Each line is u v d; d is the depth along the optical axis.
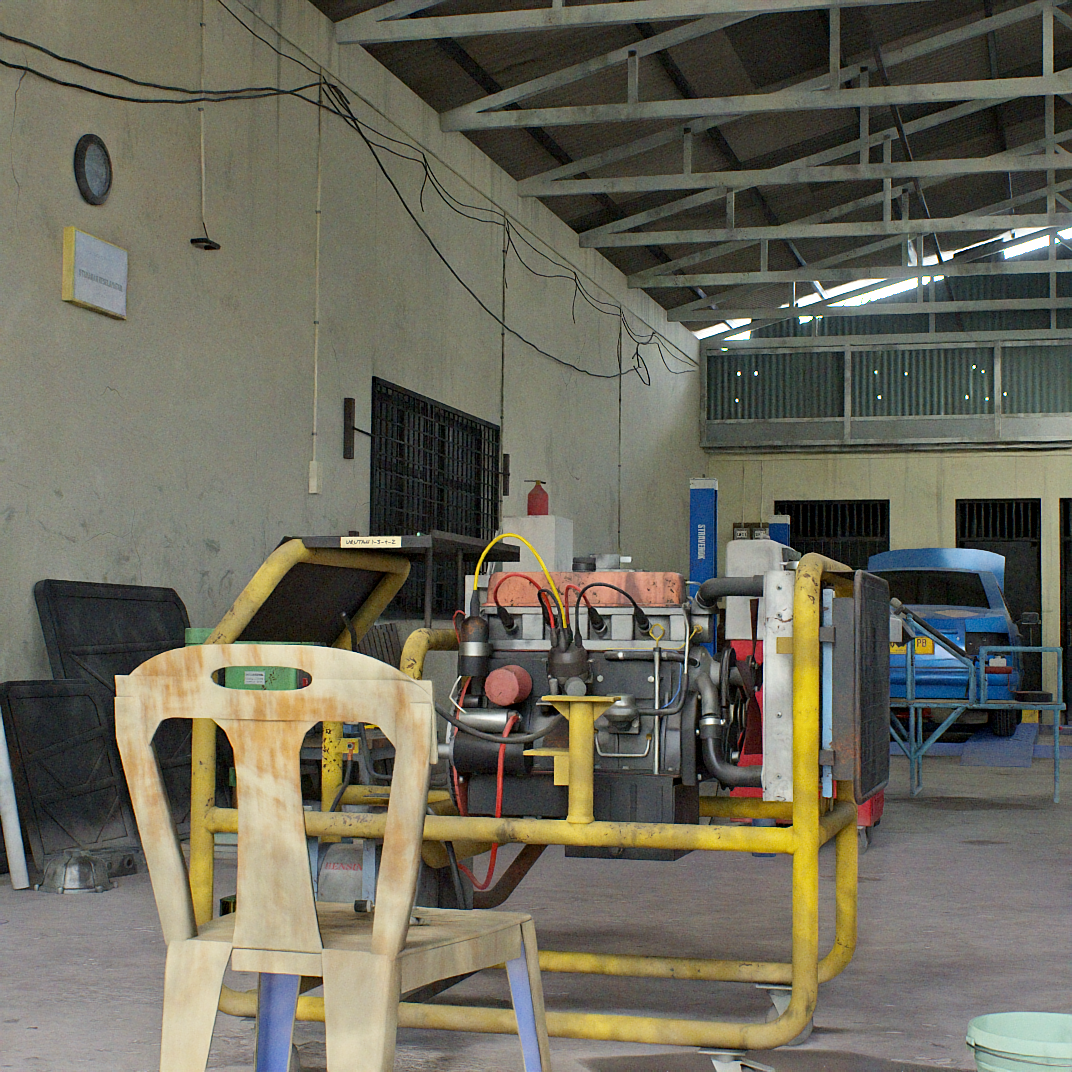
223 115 9.209
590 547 16.365
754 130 14.835
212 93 9.051
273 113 9.797
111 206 8.115
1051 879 6.978
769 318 21.219
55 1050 3.880
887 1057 3.897
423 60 11.734
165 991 2.480
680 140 14.607
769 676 3.476
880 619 3.819
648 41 12.111
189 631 7.562
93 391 7.956
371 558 3.998
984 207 18.848
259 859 2.443
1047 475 20.957
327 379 10.501
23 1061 3.775
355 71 10.944
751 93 13.947
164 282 8.592
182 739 8.228
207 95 9.037
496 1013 3.457
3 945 5.211
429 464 12.135
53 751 7.091
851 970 4.950
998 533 21.166
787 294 20.786
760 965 4.006
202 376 8.969
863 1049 3.973
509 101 12.342
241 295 9.401
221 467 9.167
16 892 6.313
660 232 15.849
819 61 13.651
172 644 8.390
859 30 13.232
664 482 19.444
